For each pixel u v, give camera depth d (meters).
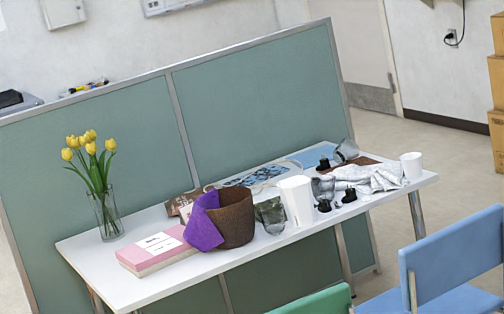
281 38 3.406
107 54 6.636
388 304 2.677
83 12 6.419
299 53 3.456
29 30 6.334
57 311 3.176
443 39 5.358
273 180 3.229
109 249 2.925
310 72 3.494
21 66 6.352
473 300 2.583
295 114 3.496
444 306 2.588
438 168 4.930
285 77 3.445
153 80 3.191
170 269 2.644
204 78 3.284
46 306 3.153
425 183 2.893
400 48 5.804
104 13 6.569
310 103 3.520
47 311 3.158
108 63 6.652
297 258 3.622
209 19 6.973
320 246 3.666
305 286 3.666
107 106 3.128
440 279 2.364
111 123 3.146
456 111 5.487
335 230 3.573
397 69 5.921
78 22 6.490
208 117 3.320
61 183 3.099
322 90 3.535
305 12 6.799
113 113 3.143
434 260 2.329
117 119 3.154
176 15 6.838
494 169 4.720
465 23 5.119
